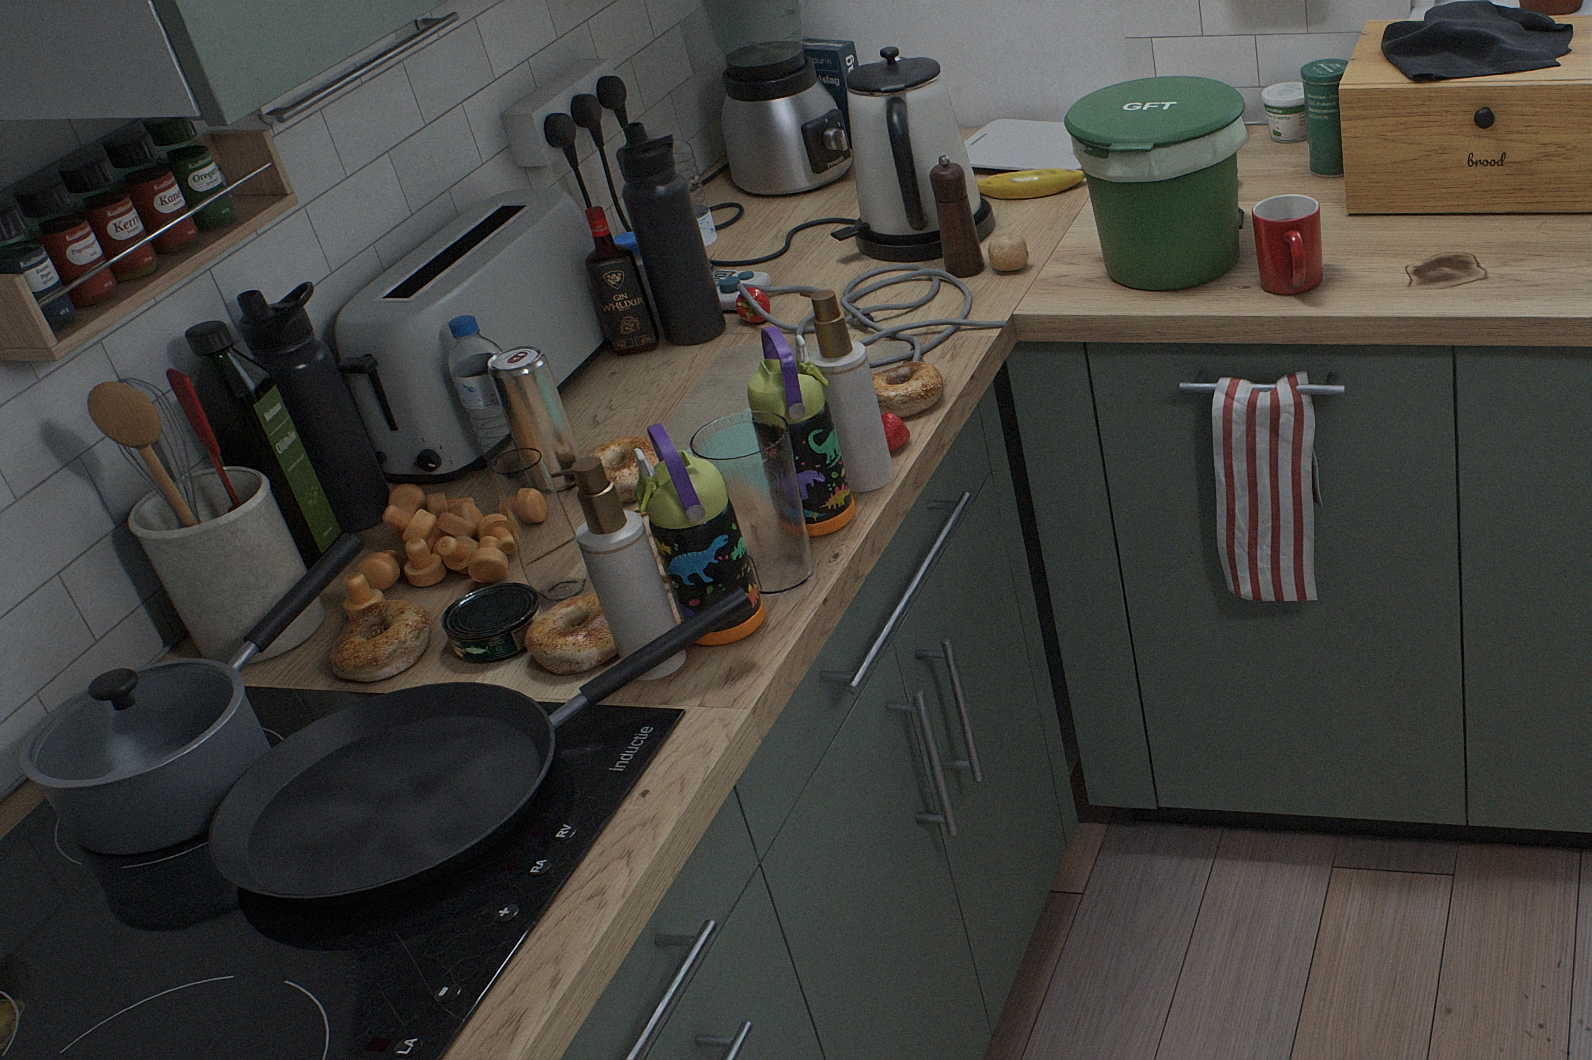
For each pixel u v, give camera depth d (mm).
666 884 1424
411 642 1639
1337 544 2313
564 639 1602
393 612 1661
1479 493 2230
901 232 2296
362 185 1938
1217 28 2538
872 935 1919
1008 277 2243
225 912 1384
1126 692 2522
